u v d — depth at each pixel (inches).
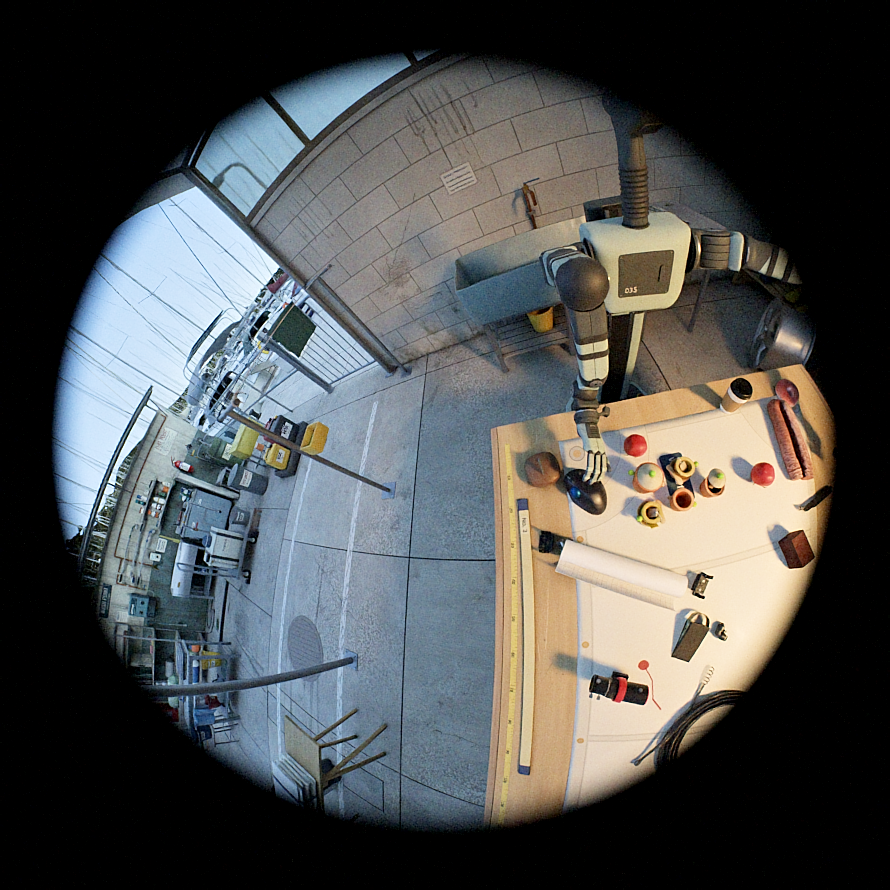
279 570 87.56
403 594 58.17
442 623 50.06
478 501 60.72
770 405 13.16
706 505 15.32
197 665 81.42
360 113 25.18
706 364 42.74
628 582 15.75
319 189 40.79
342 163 35.74
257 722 54.06
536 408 64.12
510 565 22.83
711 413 17.77
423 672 45.46
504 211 47.94
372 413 99.40
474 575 52.50
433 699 40.89
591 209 16.49
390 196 45.03
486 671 40.22
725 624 10.03
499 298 50.23
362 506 79.24
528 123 27.03
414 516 67.78
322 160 34.11
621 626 15.11
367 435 94.49
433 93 22.49
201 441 133.57
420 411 85.59
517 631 19.30
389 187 42.82
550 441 26.67
